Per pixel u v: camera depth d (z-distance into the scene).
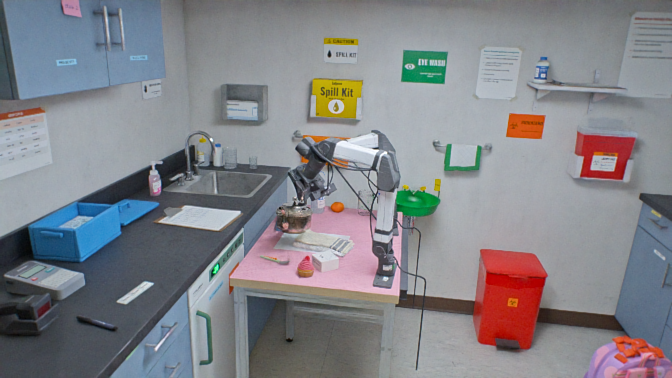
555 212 2.821
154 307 1.398
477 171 2.813
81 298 1.430
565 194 2.780
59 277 1.463
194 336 1.712
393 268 1.764
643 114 2.590
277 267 1.821
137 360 1.336
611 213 2.776
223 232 1.945
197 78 2.883
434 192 2.889
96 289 1.483
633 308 2.726
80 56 1.462
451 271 3.030
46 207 1.807
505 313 2.699
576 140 2.662
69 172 1.919
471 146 2.695
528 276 2.600
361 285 1.712
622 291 2.870
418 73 2.689
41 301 1.263
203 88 2.896
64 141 1.876
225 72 2.847
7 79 1.230
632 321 2.726
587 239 2.843
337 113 2.720
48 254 1.648
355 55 2.708
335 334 2.831
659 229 2.524
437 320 3.014
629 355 2.040
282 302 3.150
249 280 1.724
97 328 1.290
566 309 2.998
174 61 2.714
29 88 1.273
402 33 2.639
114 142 2.205
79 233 1.623
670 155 2.634
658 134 2.610
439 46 2.632
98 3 1.526
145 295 1.460
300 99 2.832
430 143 2.802
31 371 1.119
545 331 2.942
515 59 2.596
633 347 2.056
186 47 2.835
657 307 2.485
